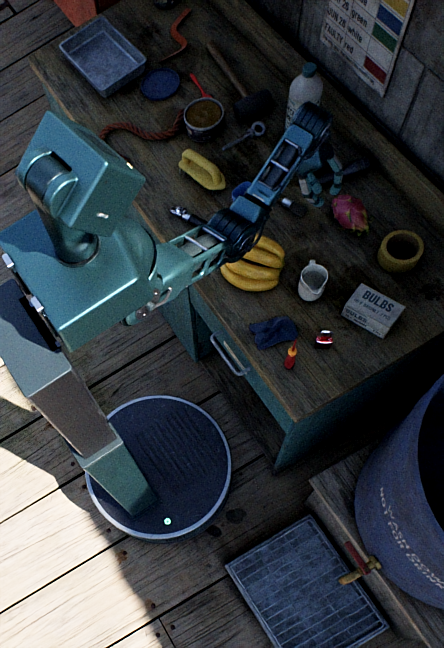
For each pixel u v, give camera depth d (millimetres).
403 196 1576
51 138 706
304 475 2241
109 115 1850
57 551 2330
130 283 814
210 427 2109
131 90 1864
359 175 1621
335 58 1606
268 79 1777
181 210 1663
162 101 1827
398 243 1534
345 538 1913
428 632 1607
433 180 1524
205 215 1674
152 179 1746
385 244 1494
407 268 1491
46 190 691
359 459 1778
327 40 1589
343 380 1457
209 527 2246
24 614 2279
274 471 2199
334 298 1526
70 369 920
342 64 1594
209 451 2083
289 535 2174
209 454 2079
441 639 1596
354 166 1587
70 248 804
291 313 1536
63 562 2312
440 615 1614
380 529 1481
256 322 1547
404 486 1246
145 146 1787
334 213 1554
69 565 2304
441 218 1489
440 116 1387
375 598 1990
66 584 2284
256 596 2131
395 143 1576
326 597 2009
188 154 1650
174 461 2094
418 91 1412
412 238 1492
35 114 3044
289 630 2078
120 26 1956
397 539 1382
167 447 2116
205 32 1879
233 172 1700
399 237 1510
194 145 1754
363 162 1583
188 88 1824
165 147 1772
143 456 2122
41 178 695
